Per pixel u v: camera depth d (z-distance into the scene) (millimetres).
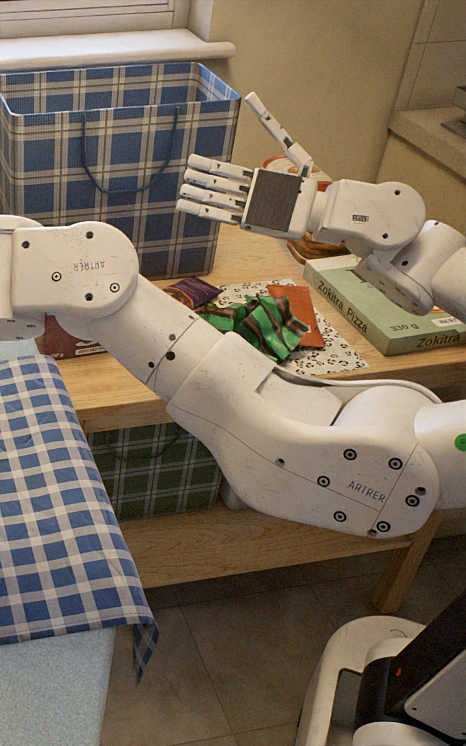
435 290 987
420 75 1757
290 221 1036
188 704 1677
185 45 1611
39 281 665
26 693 720
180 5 1692
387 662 1184
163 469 1652
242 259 1583
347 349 1339
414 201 970
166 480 1675
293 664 1749
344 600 1880
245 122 1760
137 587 812
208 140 1356
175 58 1609
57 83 1460
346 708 1370
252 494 643
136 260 659
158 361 667
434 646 1056
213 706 1673
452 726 1061
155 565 1643
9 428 1002
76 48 1601
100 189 1367
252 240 1645
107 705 1677
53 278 663
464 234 1644
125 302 666
